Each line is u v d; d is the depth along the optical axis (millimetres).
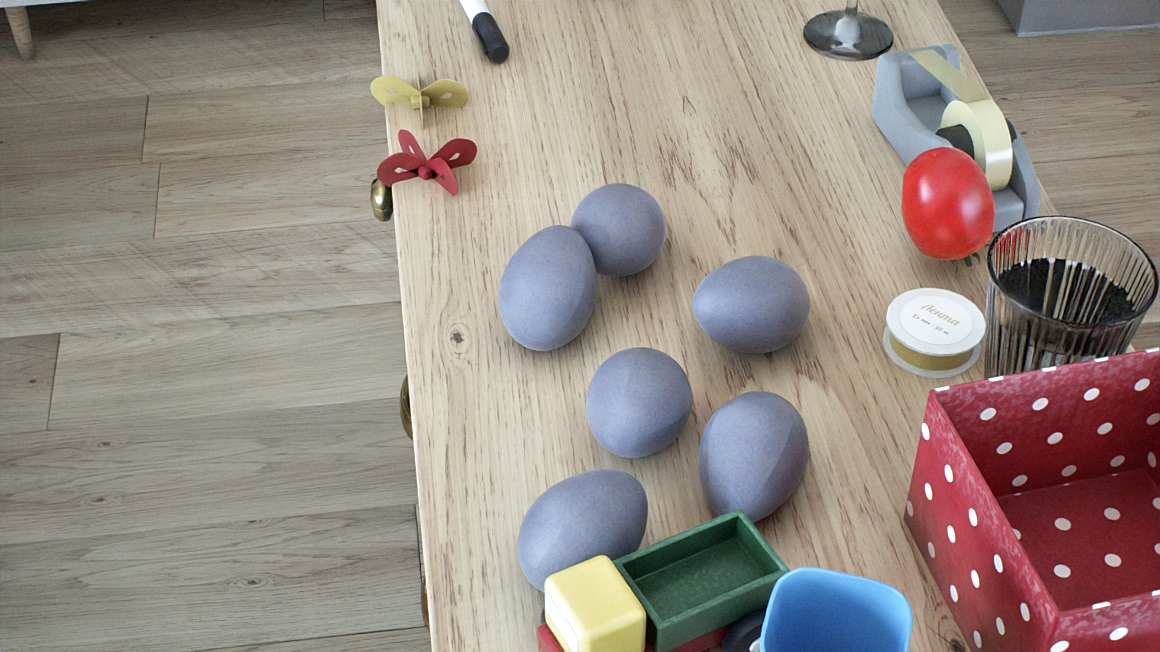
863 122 1179
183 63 2765
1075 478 914
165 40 2818
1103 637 749
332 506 2031
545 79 1220
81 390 2181
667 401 898
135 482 2059
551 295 964
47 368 2213
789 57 1242
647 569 827
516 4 1298
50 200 2487
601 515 830
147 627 1891
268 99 2684
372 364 2219
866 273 1056
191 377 2200
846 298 1037
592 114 1186
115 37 2826
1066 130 2621
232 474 2070
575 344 1006
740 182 1127
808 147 1157
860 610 756
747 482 866
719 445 876
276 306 2306
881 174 1134
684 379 917
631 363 907
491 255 1069
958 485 815
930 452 845
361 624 1896
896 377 984
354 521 2012
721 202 1110
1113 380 864
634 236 1008
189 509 2026
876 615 753
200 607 1913
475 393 974
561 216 1099
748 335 962
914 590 865
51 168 2547
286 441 2113
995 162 1062
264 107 2667
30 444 2107
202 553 1974
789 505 909
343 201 2483
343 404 2163
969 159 1013
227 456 2093
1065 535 887
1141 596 736
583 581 786
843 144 1159
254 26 2850
